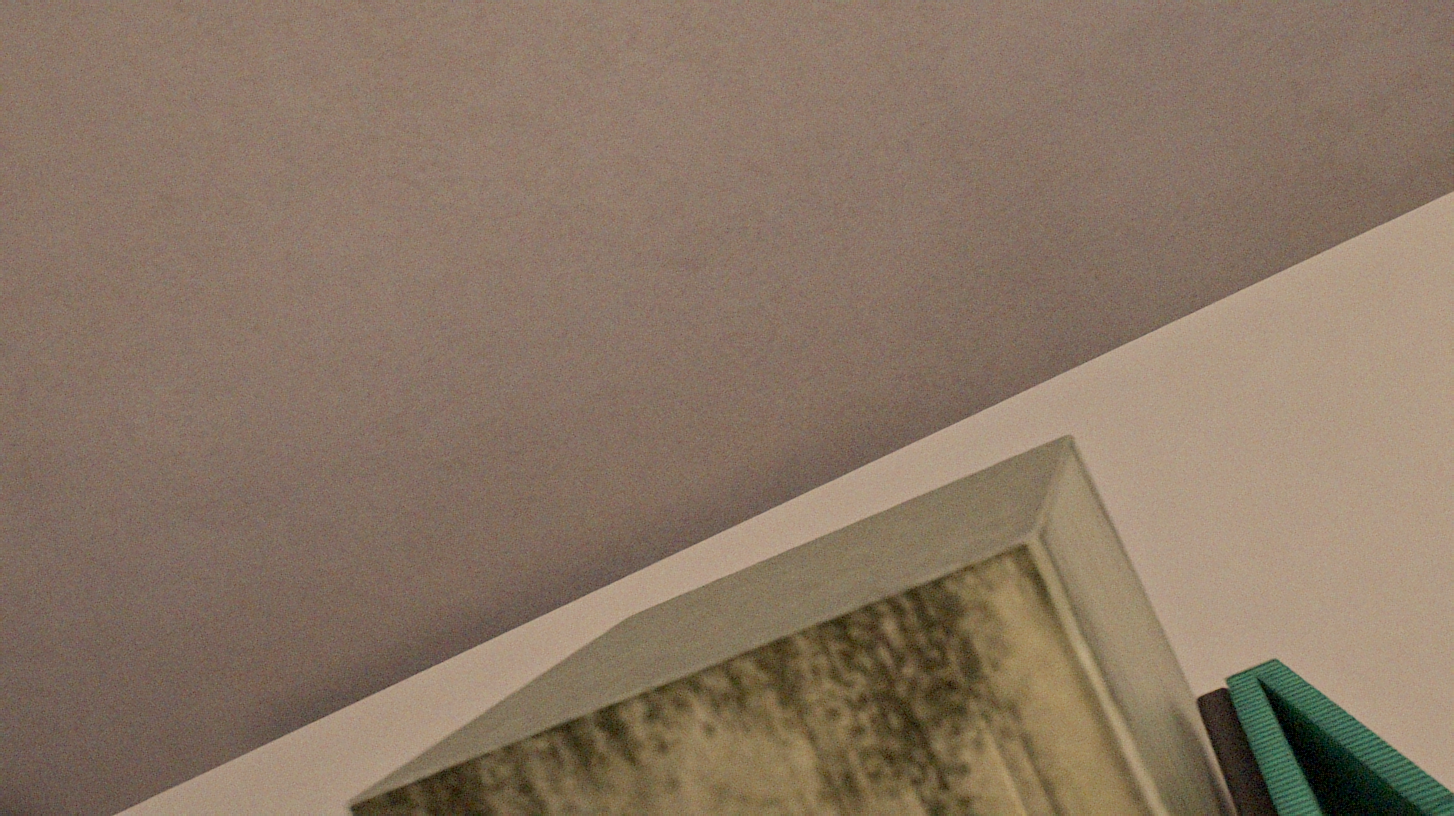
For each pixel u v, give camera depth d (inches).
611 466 23.43
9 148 18.19
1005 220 20.82
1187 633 11.78
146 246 19.45
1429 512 11.37
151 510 22.93
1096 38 18.88
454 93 18.36
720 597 2.89
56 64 17.47
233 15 17.29
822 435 23.49
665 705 1.99
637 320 21.34
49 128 18.06
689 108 18.91
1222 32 19.03
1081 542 2.24
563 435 22.82
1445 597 10.76
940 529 2.32
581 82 18.46
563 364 21.77
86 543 23.28
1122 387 14.32
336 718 17.66
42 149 18.25
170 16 17.21
